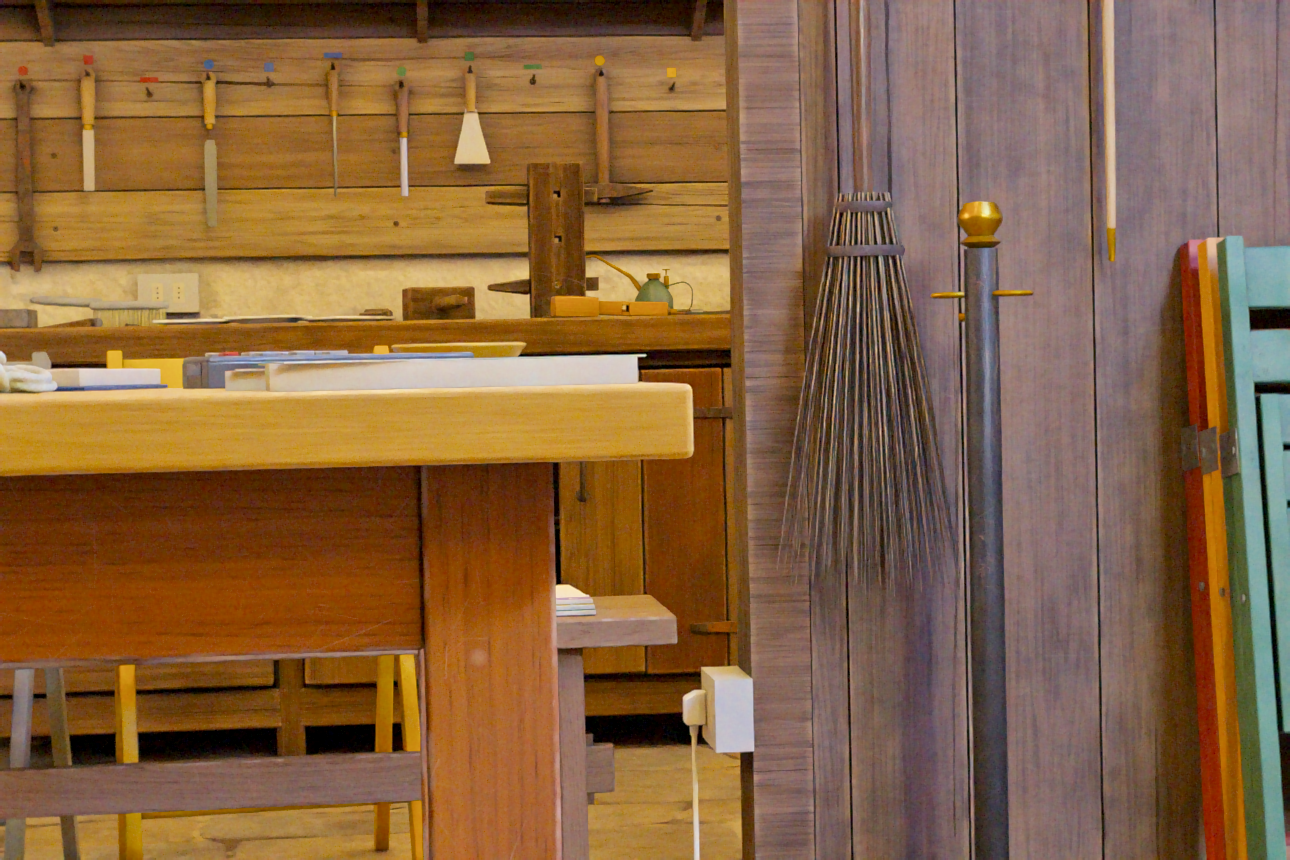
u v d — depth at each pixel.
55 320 5.457
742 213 2.885
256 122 5.466
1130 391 2.938
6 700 4.809
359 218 5.493
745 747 2.895
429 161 5.506
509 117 5.521
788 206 2.890
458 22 5.505
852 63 2.818
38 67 5.416
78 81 5.425
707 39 5.562
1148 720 2.950
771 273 2.890
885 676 2.917
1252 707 2.718
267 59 5.465
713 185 5.571
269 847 4.012
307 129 5.477
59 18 5.418
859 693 2.914
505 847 0.978
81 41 5.425
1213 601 2.840
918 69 2.903
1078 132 2.924
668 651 4.914
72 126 5.426
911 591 2.917
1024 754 2.936
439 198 5.510
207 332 4.799
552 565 0.978
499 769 0.977
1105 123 2.892
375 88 5.490
